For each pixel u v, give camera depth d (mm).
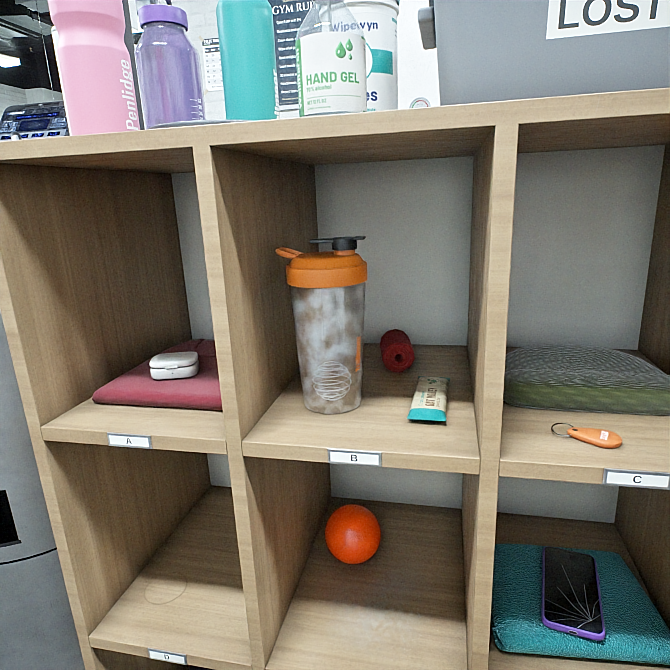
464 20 441
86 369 662
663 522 666
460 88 461
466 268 790
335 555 764
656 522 687
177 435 551
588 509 860
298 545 752
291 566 719
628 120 397
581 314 772
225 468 1004
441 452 491
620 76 431
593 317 769
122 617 705
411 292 820
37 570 751
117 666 738
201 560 810
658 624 619
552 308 779
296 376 716
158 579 773
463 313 811
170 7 668
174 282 871
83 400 657
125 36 991
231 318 501
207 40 2899
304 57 476
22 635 768
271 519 631
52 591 768
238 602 722
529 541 820
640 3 410
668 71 423
